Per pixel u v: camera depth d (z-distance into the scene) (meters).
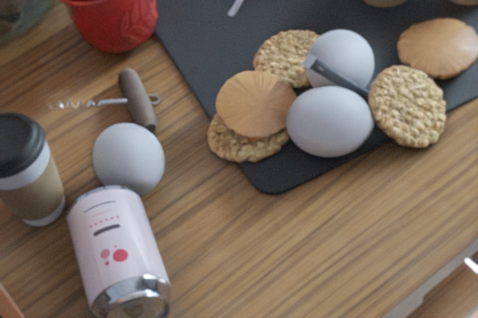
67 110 0.850
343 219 0.721
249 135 0.759
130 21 0.841
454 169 0.734
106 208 0.684
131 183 0.724
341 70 0.740
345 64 0.741
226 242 0.725
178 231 0.740
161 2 0.921
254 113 0.773
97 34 0.847
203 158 0.785
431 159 0.745
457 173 0.731
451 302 0.991
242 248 0.719
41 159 0.700
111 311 0.648
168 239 0.736
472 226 0.697
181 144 0.800
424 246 0.693
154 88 0.850
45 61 0.899
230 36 0.872
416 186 0.730
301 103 0.726
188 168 0.781
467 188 0.721
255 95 0.785
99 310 0.646
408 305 0.683
